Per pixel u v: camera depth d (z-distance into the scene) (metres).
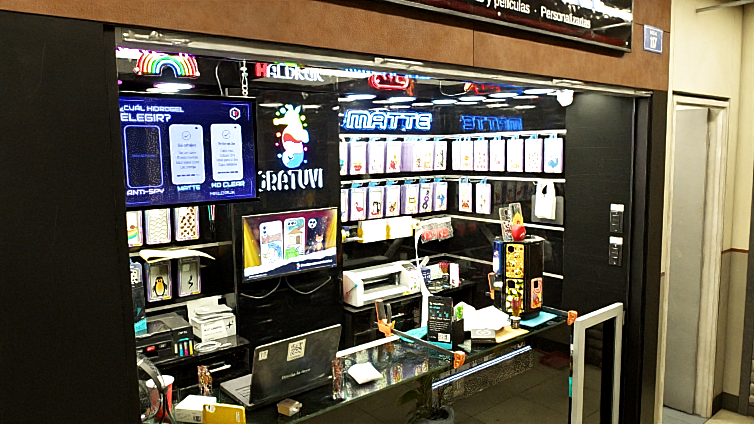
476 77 1.853
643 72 2.582
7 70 1.021
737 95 3.393
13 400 1.066
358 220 3.432
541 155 3.202
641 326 2.808
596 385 2.761
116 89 1.156
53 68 1.068
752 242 3.426
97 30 1.112
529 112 3.277
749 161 3.403
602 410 2.823
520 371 2.359
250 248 2.659
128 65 2.324
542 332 2.424
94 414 1.164
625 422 2.923
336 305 3.116
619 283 2.913
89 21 1.102
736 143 3.442
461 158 3.710
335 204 3.059
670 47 2.752
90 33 1.105
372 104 3.432
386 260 3.604
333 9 1.464
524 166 3.339
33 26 1.041
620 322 2.851
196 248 2.787
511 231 2.536
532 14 1.956
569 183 3.103
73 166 1.104
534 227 3.317
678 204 3.524
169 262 2.657
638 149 2.750
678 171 3.507
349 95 3.193
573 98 3.039
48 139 1.072
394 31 1.603
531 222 3.332
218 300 2.883
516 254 2.459
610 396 2.866
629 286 2.834
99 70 1.121
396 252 3.654
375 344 2.239
